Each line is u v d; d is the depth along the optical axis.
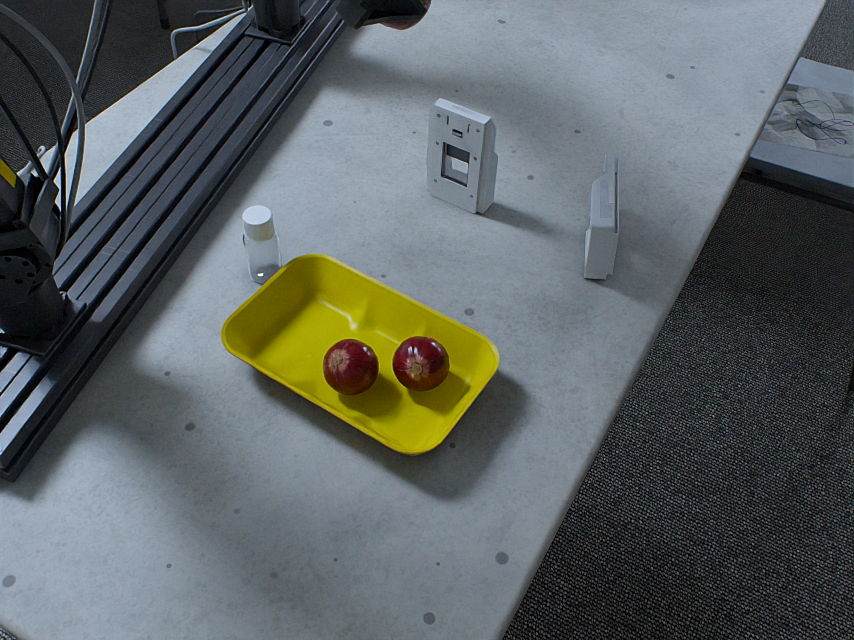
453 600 0.700
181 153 0.997
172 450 0.784
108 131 1.085
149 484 0.760
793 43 1.273
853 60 2.606
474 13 1.300
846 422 1.729
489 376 0.797
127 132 1.085
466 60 1.216
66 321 0.819
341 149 1.076
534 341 0.882
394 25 0.675
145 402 0.817
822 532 1.568
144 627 0.678
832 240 2.079
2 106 0.685
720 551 1.537
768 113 1.159
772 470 1.650
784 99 1.681
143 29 2.593
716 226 2.099
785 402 1.757
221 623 0.682
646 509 1.587
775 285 1.974
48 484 0.757
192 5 2.692
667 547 1.538
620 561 1.518
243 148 1.029
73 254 0.885
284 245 0.962
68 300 0.834
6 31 2.563
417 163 1.063
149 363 0.848
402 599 0.699
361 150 1.076
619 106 1.155
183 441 0.790
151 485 0.760
